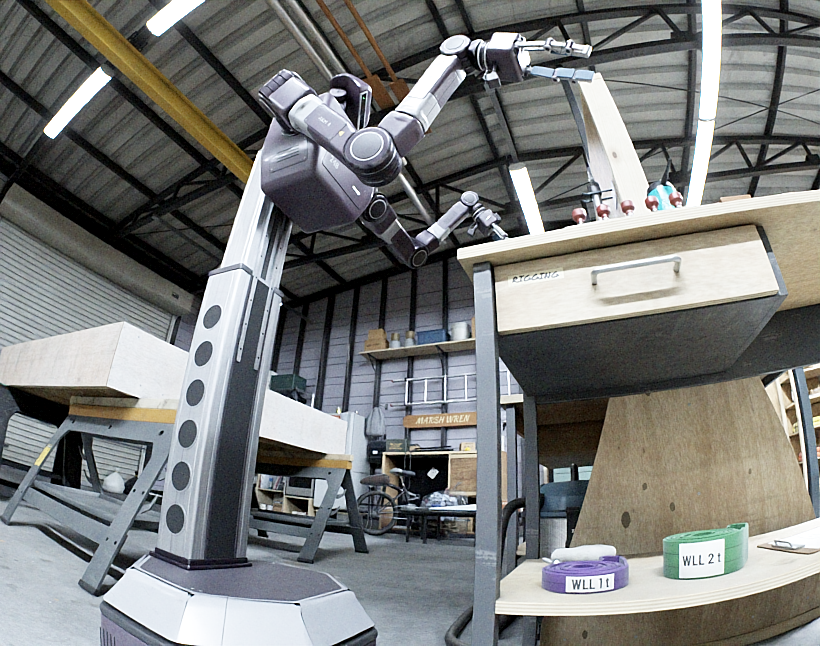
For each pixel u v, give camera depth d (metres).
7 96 2.968
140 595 0.483
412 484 5.094
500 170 4.884
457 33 3.441
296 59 3.548
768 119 3.127
